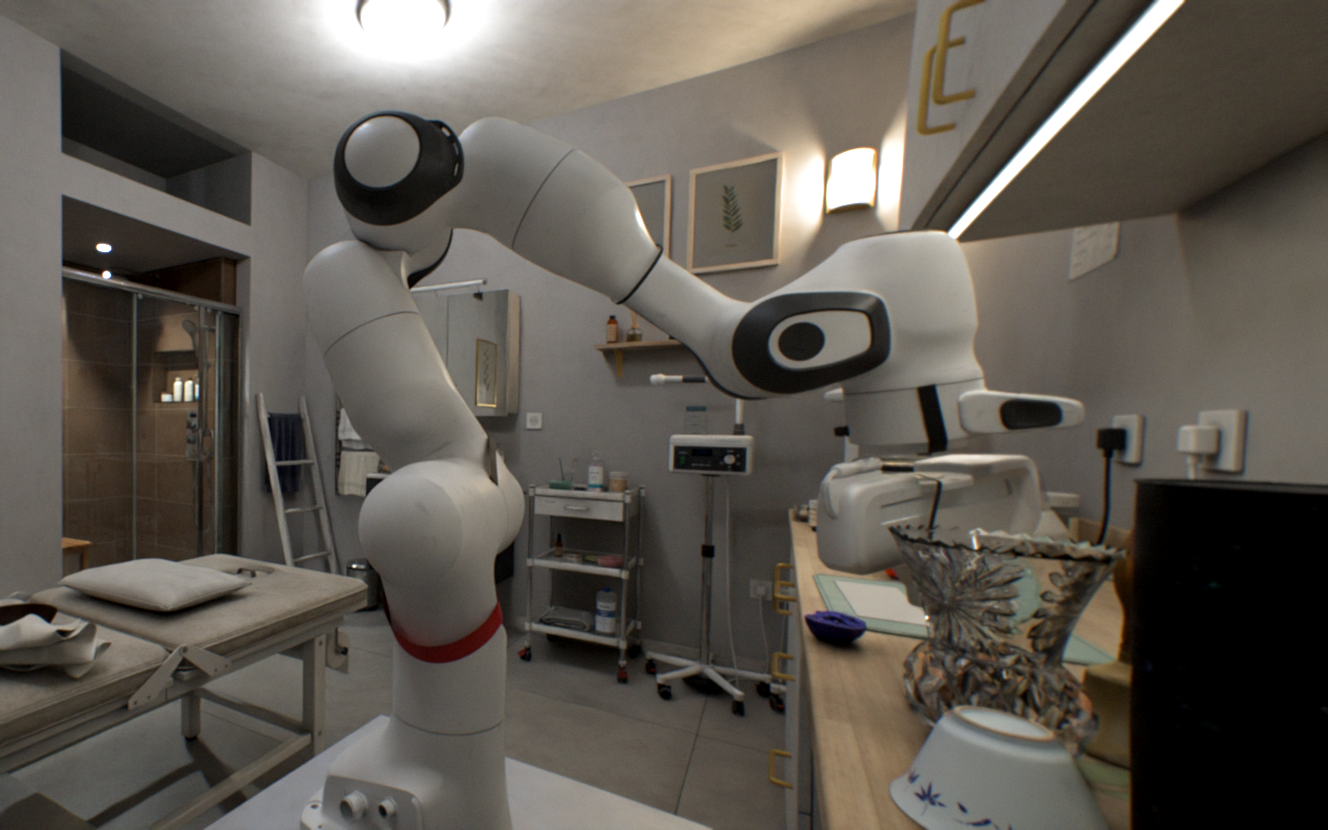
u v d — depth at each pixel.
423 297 3.655
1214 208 0.978
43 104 2.646
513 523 0.601
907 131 1.203
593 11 2.417
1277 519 0.297
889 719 0.485
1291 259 0.835
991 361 1.852
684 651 2.914
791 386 0.529
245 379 3.743
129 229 3.205
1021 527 0.546
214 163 3.857
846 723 0.476
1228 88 0.693
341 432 3.878
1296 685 0.294
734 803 1.828
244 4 2.400
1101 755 0.443
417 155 0.541
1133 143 0.808
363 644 3.117
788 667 1.636
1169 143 0.812
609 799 0.693
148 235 3.304
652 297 0.655
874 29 2.518
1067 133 0.774
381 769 0.588
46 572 2.715
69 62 2.807
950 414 0.497
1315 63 0.655
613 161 3.056
